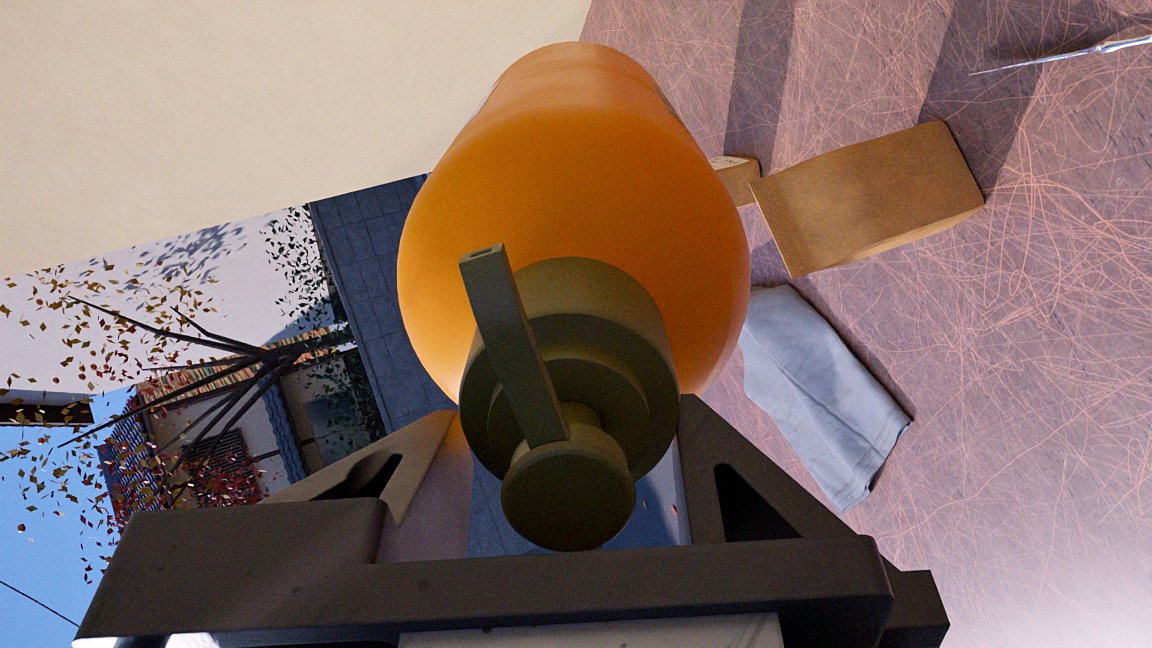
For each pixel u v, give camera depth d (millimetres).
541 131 154
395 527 98
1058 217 550
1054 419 605
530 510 107
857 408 814
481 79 1455
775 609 82
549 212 148
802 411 917
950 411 707
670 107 226
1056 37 511
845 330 811
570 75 205
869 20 652
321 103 1335
